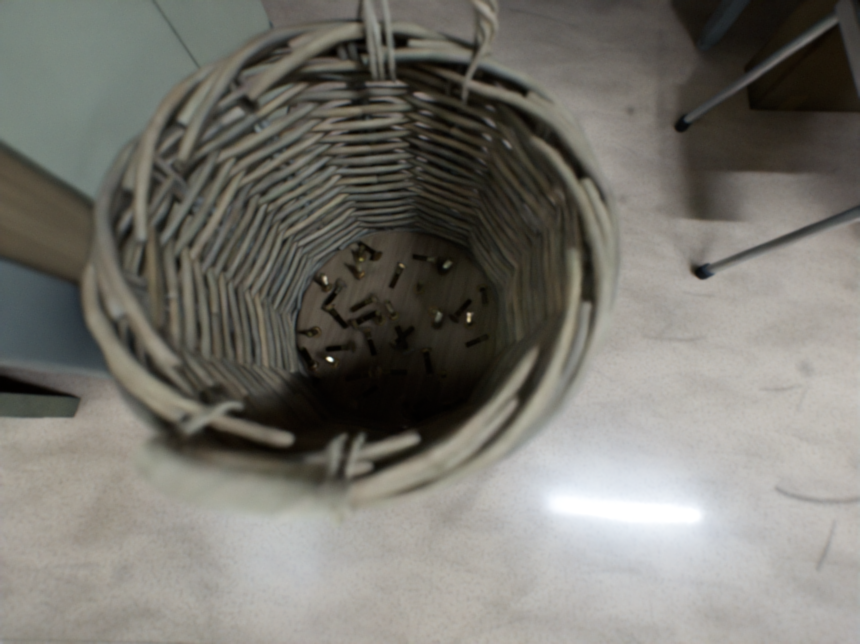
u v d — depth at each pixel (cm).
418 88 43.1
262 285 56.9
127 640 59.4
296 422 43.5
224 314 45.8
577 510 63.8
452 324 66.7
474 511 63.9
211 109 36.1
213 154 41.4
